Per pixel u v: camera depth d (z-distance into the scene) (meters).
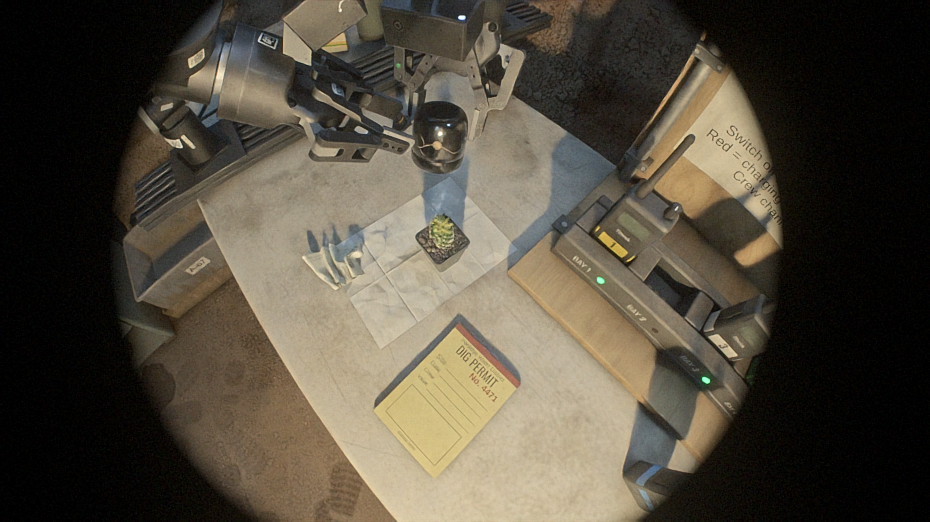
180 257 1.139
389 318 0.389
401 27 0.197
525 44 0.988
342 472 0.899
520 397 0.346
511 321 0.386
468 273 0.414
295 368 0.362
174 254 1.146
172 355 1.053
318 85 0.227
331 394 0.349
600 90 0.878
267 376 1.031
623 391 0.344
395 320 0.387
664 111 0.352
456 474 0.311
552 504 0.294
